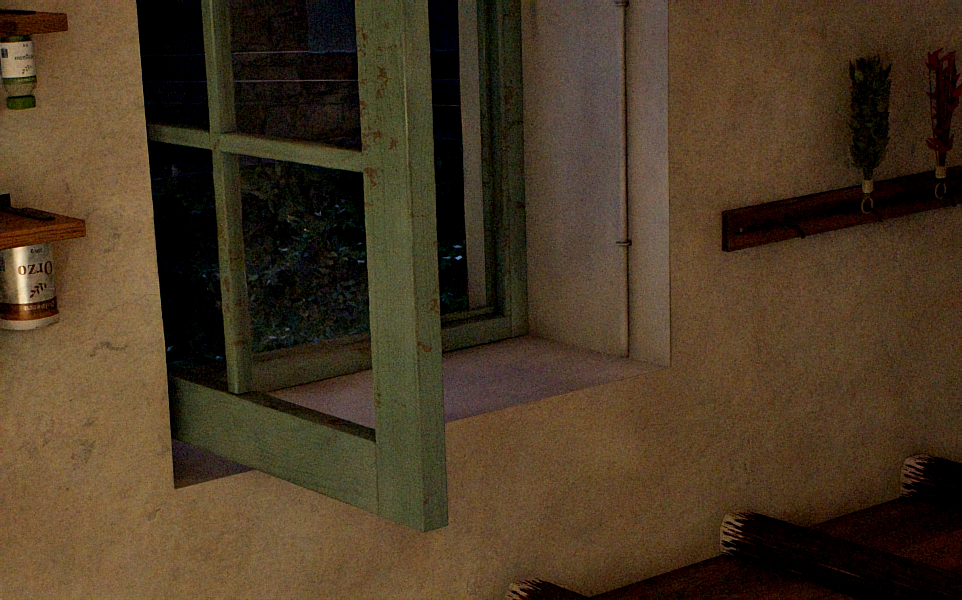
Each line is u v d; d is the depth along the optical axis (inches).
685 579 140.42
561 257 144.92
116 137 109.94
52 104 107.33
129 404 113.85
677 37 132.40
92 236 110.31
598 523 137.27
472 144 150.52
